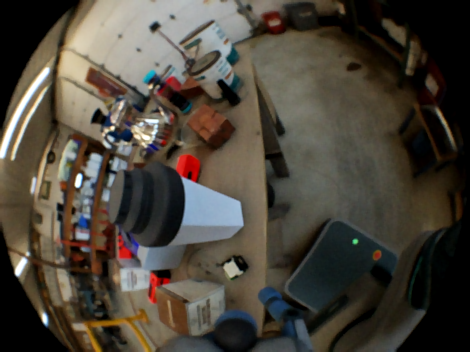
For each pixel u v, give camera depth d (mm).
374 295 107
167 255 278
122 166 2584
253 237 250
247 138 316
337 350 73
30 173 1552
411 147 478
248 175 290
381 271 309
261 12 1340
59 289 1770
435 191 277
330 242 533
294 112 1076
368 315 93
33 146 1454
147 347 702
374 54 676
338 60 939
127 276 292
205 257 286
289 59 1267
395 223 490
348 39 885
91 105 2872
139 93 3025
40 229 2017
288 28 1488
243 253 249
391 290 72
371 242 420
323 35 1103
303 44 1230
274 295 131
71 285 2574
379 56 636
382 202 584
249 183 284
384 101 644
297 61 1202
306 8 877
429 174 340
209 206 187
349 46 874
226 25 1624
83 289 1320
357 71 810
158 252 258
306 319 520
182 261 313
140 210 109
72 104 2439
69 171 1637
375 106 697
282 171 932
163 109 337
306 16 1022
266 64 1418
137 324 1360
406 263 67
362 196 676
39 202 2233
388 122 621
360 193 688
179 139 453
